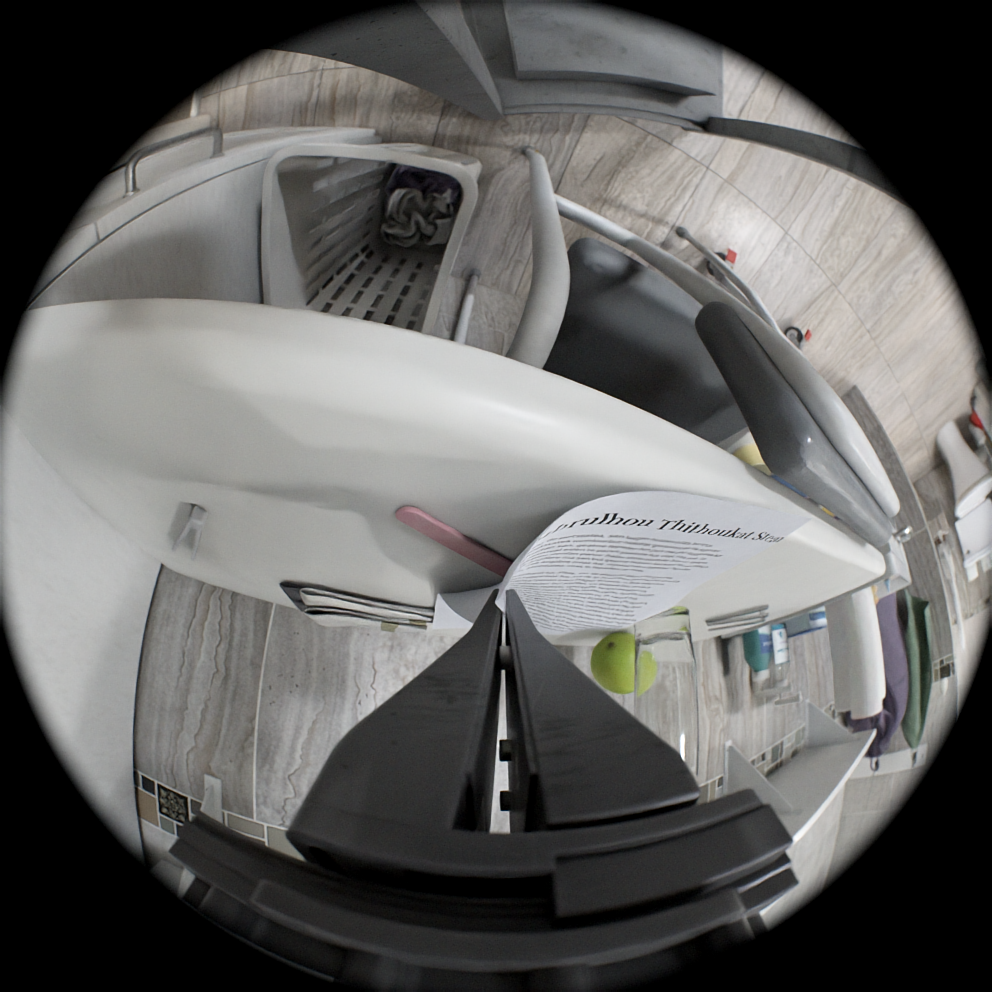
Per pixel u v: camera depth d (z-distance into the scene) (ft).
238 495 0.358
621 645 0.992
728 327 0.412
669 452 0.306
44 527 0.294
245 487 0.340
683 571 0.510
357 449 0.276
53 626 0.292
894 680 1.437
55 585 0.325
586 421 0.278
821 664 2.117
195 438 0.257
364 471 0.305
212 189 0.505
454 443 0.266
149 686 0.698
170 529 0.510
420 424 0.250
